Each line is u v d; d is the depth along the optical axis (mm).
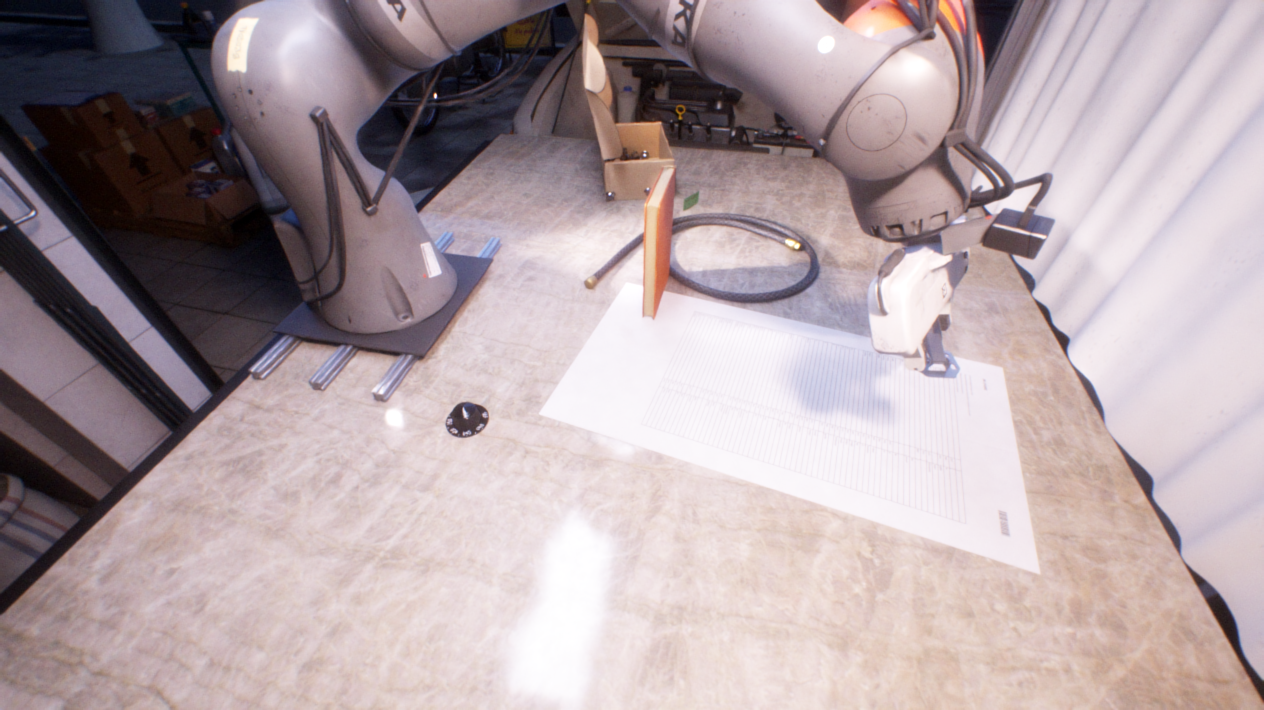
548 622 551
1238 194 602
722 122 2276
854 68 390
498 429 740
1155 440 663
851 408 760
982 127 1233
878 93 389
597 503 653
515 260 1056
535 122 2127
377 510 649
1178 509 618
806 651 528
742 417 750
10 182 998
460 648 534
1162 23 749
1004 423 737
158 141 2896
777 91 434
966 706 492
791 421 744
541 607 562
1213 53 660
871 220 492
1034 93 1074
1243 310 567
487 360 844
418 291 858
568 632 544
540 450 713
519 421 751
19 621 558
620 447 715
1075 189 897
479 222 1171
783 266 1029
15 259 1084
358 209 742
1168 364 648
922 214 461
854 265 1028
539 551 608
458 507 651
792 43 410
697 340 872
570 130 2257
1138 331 720
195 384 1586
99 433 1360
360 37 631
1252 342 559
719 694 501
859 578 581
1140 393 683
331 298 836
